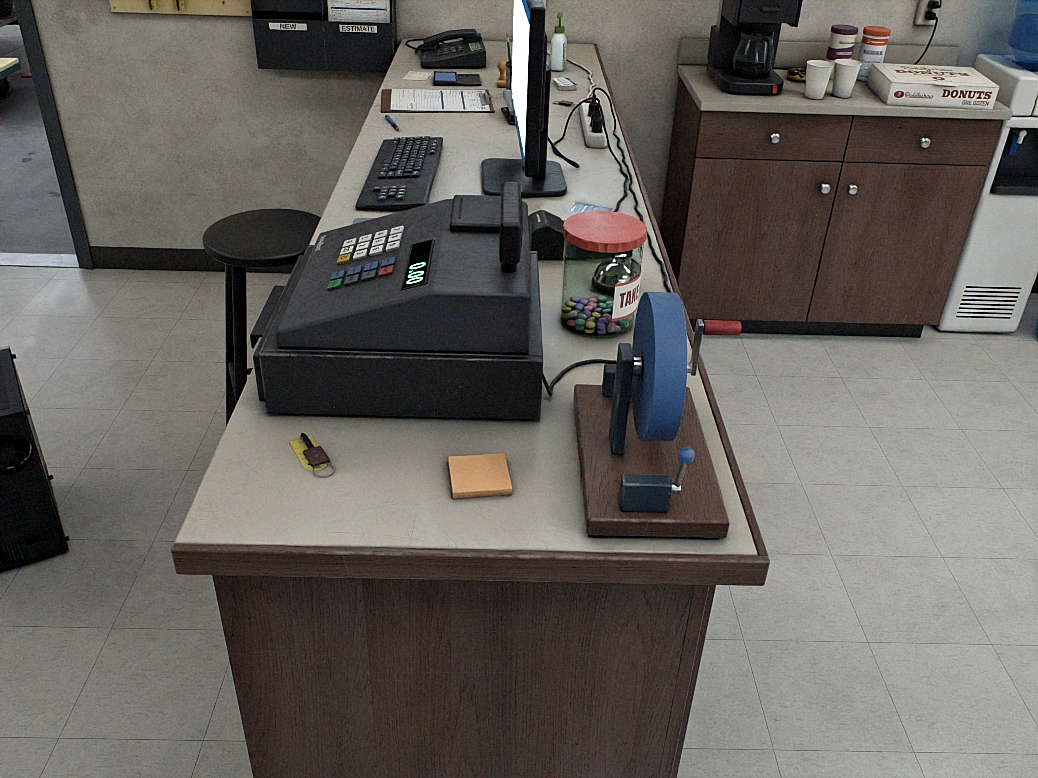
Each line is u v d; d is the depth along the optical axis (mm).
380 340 1247
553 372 1425
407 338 1245
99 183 3623
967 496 2725
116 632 2191
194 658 2133
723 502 1125
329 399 1284
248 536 1093
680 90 3364
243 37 3327
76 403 2990
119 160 3573
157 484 2657
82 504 2574
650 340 1091
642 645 1207
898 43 3346
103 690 2050
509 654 1215
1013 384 3267
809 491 2722
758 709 2061
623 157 2274
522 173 2131
